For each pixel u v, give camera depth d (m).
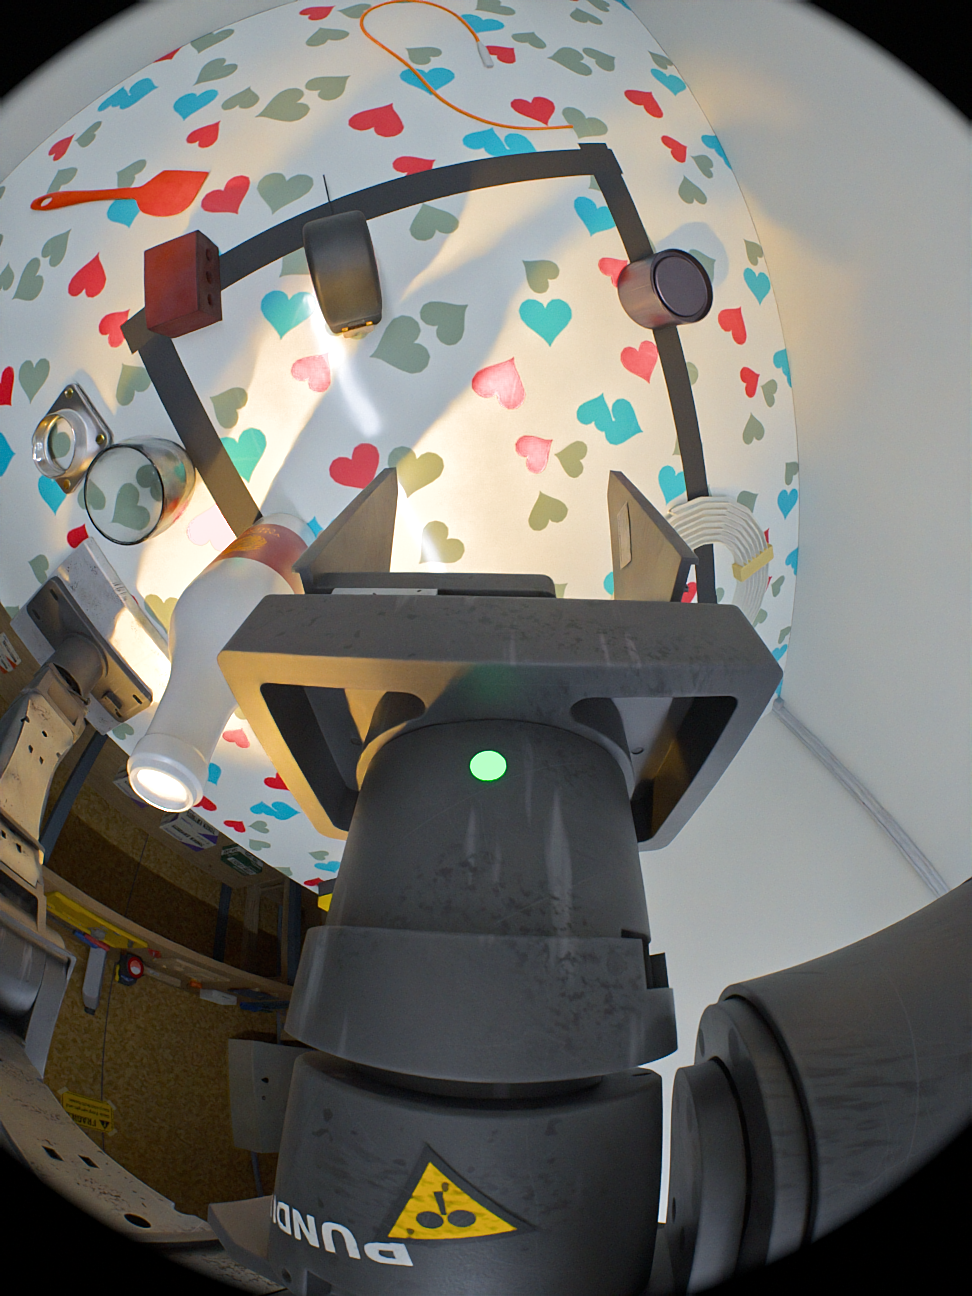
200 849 1.259
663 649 0.060
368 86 0.143
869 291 0.192
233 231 0.205
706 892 0.518
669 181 0.234
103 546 0.307
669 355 0.342
